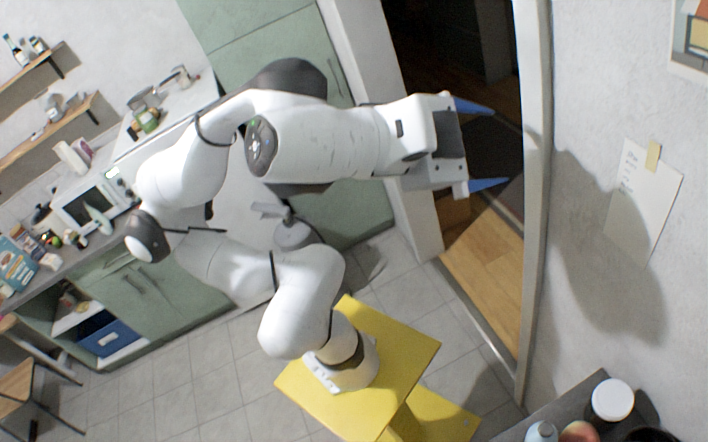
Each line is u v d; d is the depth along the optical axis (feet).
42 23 5.005
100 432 6.805
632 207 1.522
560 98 1.665
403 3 12.705
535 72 1.647
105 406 7.232
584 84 1.465
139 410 6.927
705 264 1.221
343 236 7.585
